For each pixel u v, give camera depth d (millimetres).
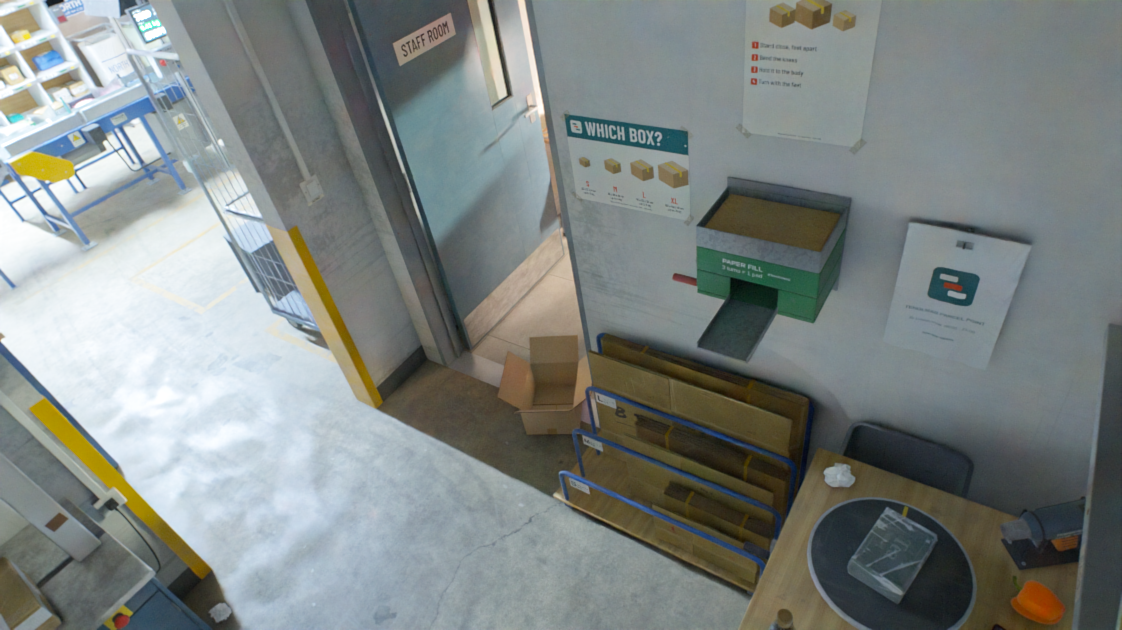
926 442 2066
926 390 1988
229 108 2398
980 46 1374
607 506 2752
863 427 2155
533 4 1894
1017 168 1479
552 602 2539
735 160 1854
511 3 3199
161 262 4884
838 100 1596
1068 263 1545
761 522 2331
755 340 1736
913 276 1734
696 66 1742
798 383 2257
